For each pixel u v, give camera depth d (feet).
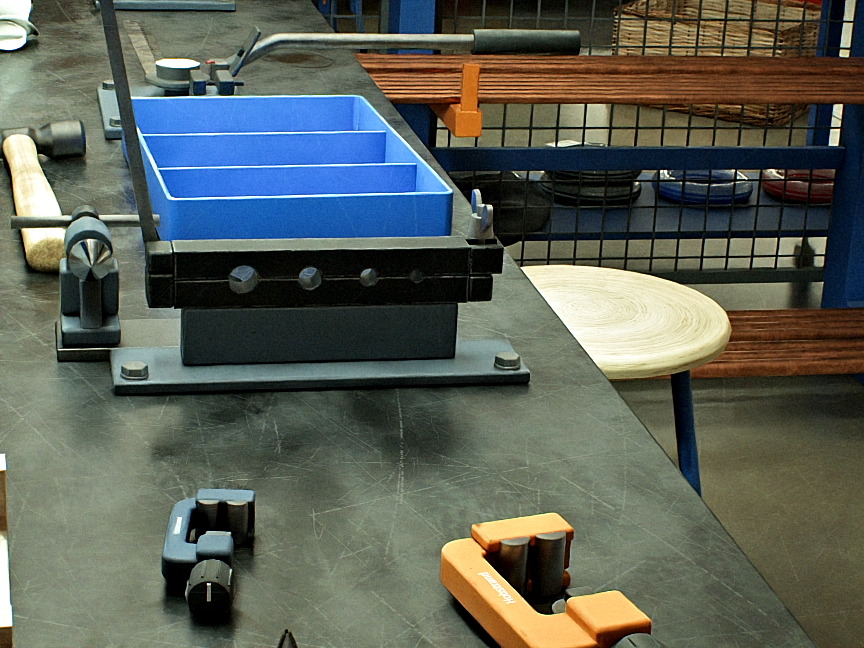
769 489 9.958
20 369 3.664
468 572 2.790
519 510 3.179
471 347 3.822
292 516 3.115
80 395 3.556
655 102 9.710
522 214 12.262
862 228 11.528
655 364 6.392
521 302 4.179
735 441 10.541
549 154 11.217
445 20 21.709
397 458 3.355
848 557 9.249
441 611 2.836
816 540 9.410
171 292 3.594
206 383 3.587
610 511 3.192
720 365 10.290
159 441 3.374
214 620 2.777
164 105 5.188
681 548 3.074
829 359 10.429
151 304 3.593
